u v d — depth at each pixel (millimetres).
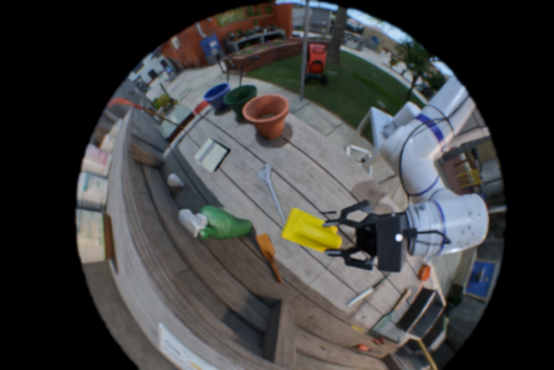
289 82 1461
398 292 445
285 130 497
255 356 70
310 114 1418
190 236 421
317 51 813
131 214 69
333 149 490
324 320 442
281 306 399
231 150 493
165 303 54
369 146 1386
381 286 450
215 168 481
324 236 257
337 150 490
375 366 294
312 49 802
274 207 475
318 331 438
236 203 476
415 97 1531
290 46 1259
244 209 475
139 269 54
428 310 411
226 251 464
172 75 1879
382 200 475
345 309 445
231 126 502
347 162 486
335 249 261
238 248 465
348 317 442
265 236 439
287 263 461
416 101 1535
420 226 132
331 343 427
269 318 375
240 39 1200
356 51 1758
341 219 243
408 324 343
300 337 373
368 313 441
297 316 445
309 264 460
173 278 211
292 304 450
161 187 431
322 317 444
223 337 71
